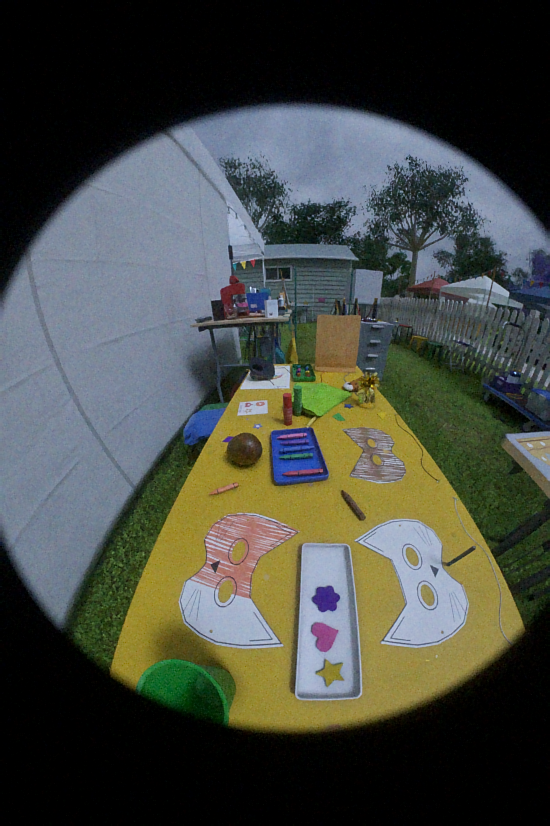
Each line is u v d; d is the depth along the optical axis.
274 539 0.284
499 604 0.151
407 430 0.521
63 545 0.367
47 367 0.370
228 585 0.224
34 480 0.320
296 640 0.168
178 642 0.152
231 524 0.304
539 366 1.339
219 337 1.794
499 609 0.145
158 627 0.162
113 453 0.653
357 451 0.455
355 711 0.090
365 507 0.329
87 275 0.443
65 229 0.286
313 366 1.005
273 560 0.257
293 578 0.235
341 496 0.352
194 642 0.156
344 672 0.132
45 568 0.278
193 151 0.702
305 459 0.434
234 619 0.186
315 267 6.189
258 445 0.394
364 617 0.186
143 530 0.710
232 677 0.124
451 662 0.112
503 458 1.008
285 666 0.142
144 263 0.716
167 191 0.687
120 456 0.690
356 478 0.387
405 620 0.174
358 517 0.313
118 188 0.398
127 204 0.485
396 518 0.305
